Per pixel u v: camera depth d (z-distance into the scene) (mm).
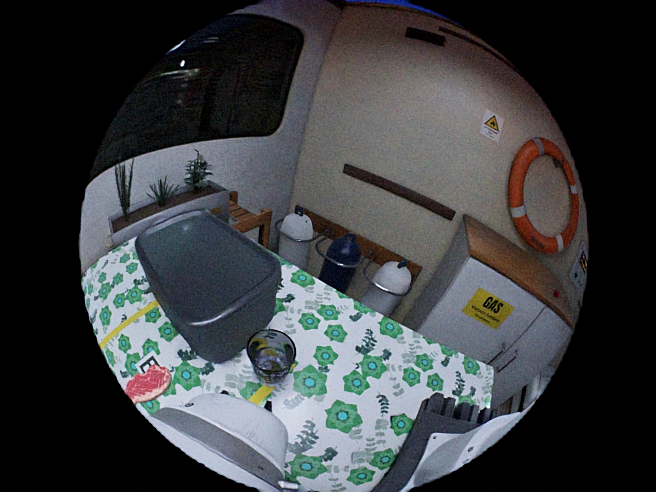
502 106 677
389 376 282
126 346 172
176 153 662
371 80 982
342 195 1370
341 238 1243
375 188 1247
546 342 514
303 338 311
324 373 268
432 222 1152
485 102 728
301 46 859
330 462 154
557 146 517
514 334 618
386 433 199
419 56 779
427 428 172
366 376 276
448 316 760
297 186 1512
